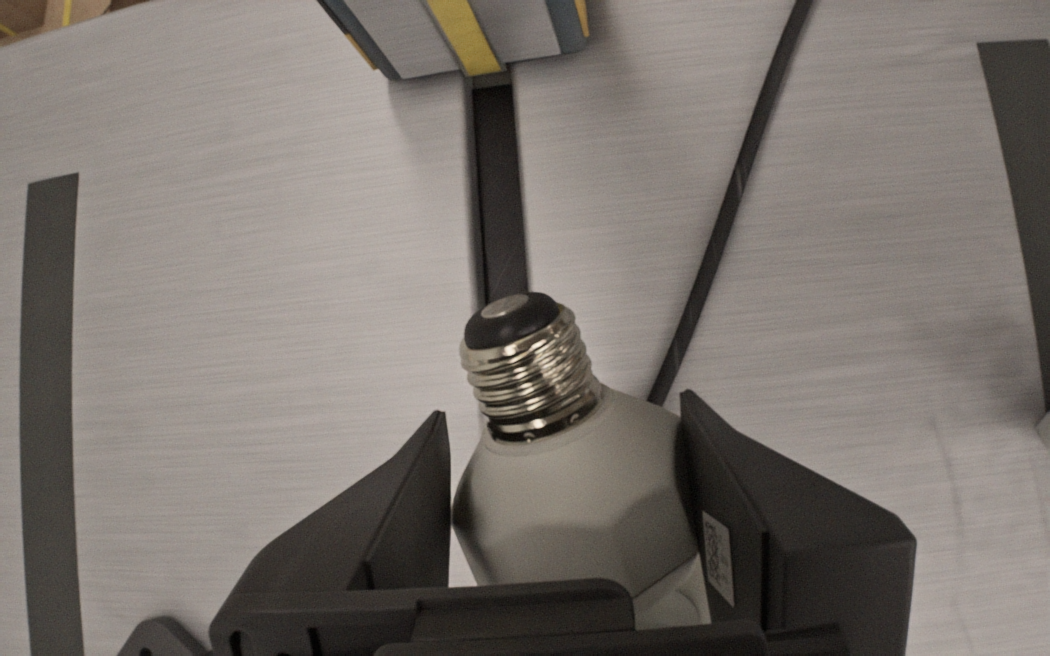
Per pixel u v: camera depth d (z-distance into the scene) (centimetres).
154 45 35.7
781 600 12.1
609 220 30.6
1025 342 27.1
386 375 31.3
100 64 36.2
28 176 36.1
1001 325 27.4
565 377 17.8
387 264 31.9
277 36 34.4
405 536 15.2
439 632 11.1
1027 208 27.7
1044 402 26.7
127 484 32.8
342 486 31.0
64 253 35.0
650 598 17.7
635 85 31.1
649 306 29.9
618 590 11.6
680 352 28.8
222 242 33.5
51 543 33.1
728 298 29.4
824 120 29.6
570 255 30.7
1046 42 28.3
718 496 15.6
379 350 31.5
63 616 32.5
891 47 29.5
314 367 31.9
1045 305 27.1
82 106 36.0
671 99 30.8
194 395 32.7
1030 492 26.3
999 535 26.4
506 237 32.7
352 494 15.4
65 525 33.0
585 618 11.1
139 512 32.5
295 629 11.7
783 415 28.4
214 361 32.7
